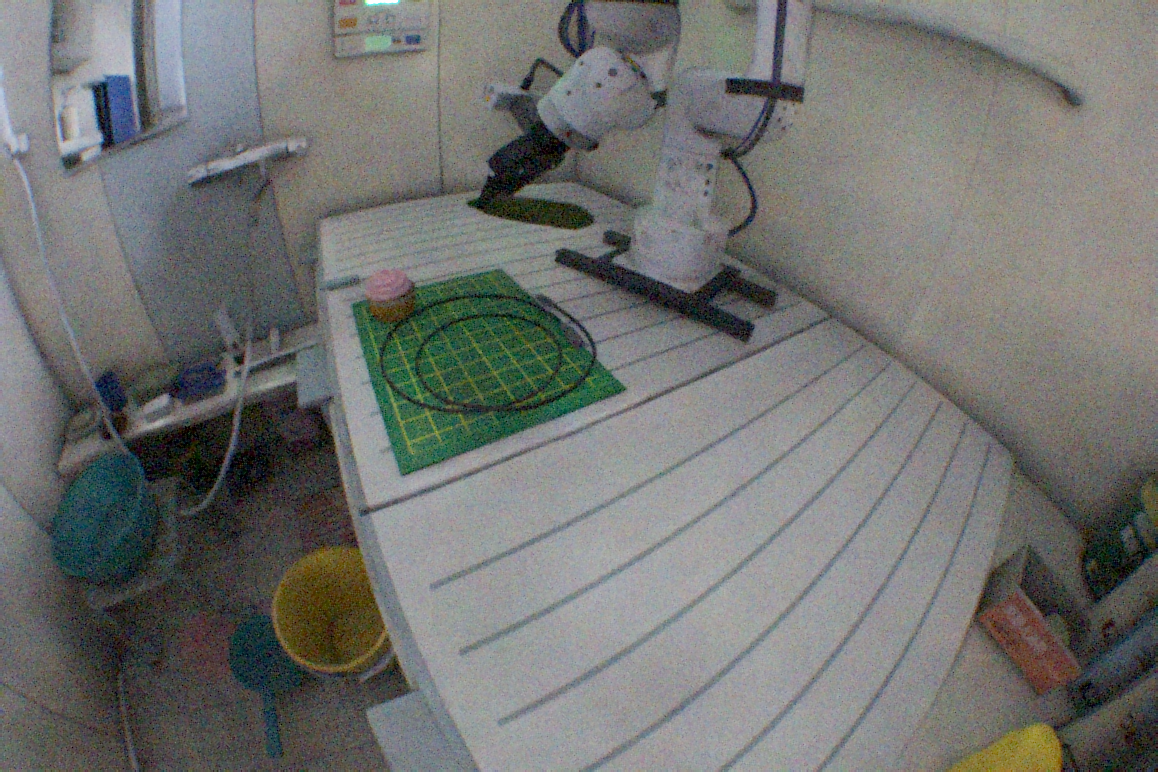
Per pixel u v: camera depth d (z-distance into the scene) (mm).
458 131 834
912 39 302
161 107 406
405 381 372
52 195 302
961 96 287
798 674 191
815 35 417
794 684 186
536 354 421
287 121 606
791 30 267
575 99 345
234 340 715
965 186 337
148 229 523
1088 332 232
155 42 312
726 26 530
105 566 310
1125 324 178
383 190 824
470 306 487
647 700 184
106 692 272
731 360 450
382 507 275
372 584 235
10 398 277
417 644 198
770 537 273
